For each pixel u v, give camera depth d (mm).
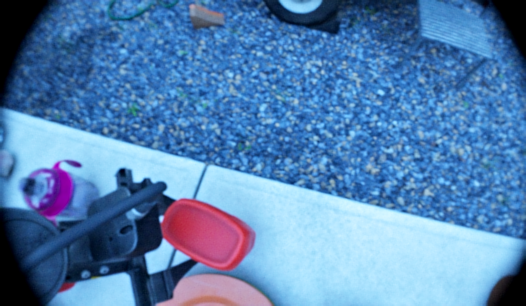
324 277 337
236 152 1191
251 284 319
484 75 1349
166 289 204
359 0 1561
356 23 1489
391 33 1456
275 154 1182
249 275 339
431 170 1153
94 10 1583
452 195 1114
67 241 95
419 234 355
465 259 340
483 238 349
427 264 340
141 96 1300
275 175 1152
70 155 402
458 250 345
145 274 206
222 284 310
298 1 1311
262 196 377
